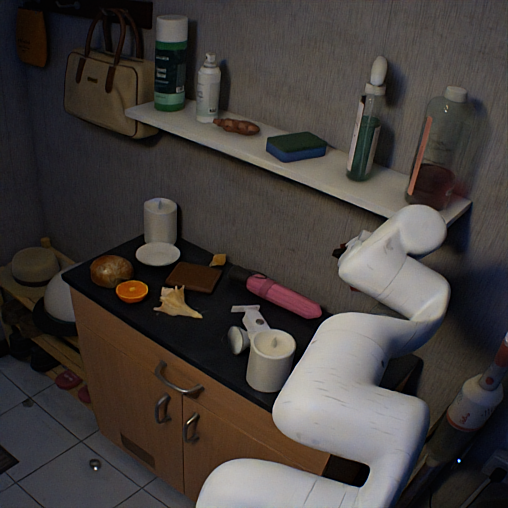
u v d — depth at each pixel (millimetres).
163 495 1769
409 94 974
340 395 508
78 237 1977
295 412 508
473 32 839
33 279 1863
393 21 918
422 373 1278
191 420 1323
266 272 1446
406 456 477
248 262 1471
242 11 1100
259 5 1068
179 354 1212
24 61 1566
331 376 527
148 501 1742
